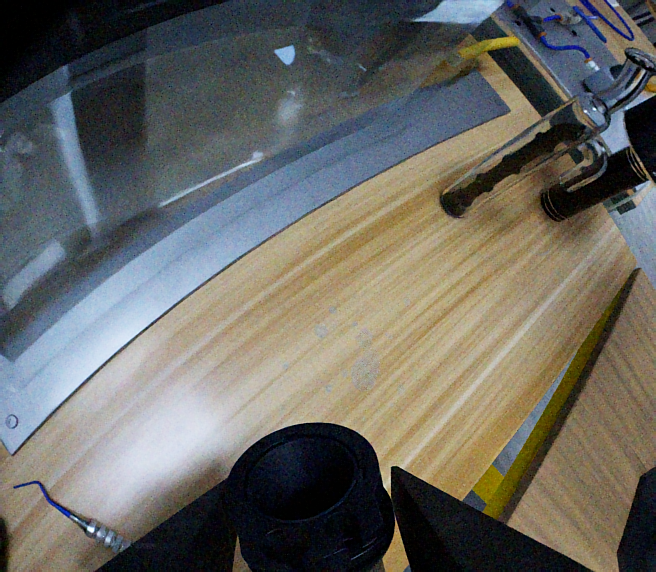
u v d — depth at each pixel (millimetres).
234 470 100
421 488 101
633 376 466
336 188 274
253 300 249
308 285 266
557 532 386
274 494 109
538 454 398
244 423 240
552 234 381
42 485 180
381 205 297
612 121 433
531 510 373
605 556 418
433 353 305
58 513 183
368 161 288
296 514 118
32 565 171
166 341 222
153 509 210
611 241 429
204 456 228
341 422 269
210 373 233
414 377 296
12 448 169
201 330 232
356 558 86
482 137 354
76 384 190
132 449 208
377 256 291
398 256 299
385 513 107
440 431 301
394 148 300
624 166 299
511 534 81
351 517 90
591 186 331
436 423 300
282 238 260
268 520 89
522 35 377
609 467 430
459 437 308
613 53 502
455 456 305
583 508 406
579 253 397
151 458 213
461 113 338
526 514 370
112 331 202
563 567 70
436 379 304
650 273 1896
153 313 214
